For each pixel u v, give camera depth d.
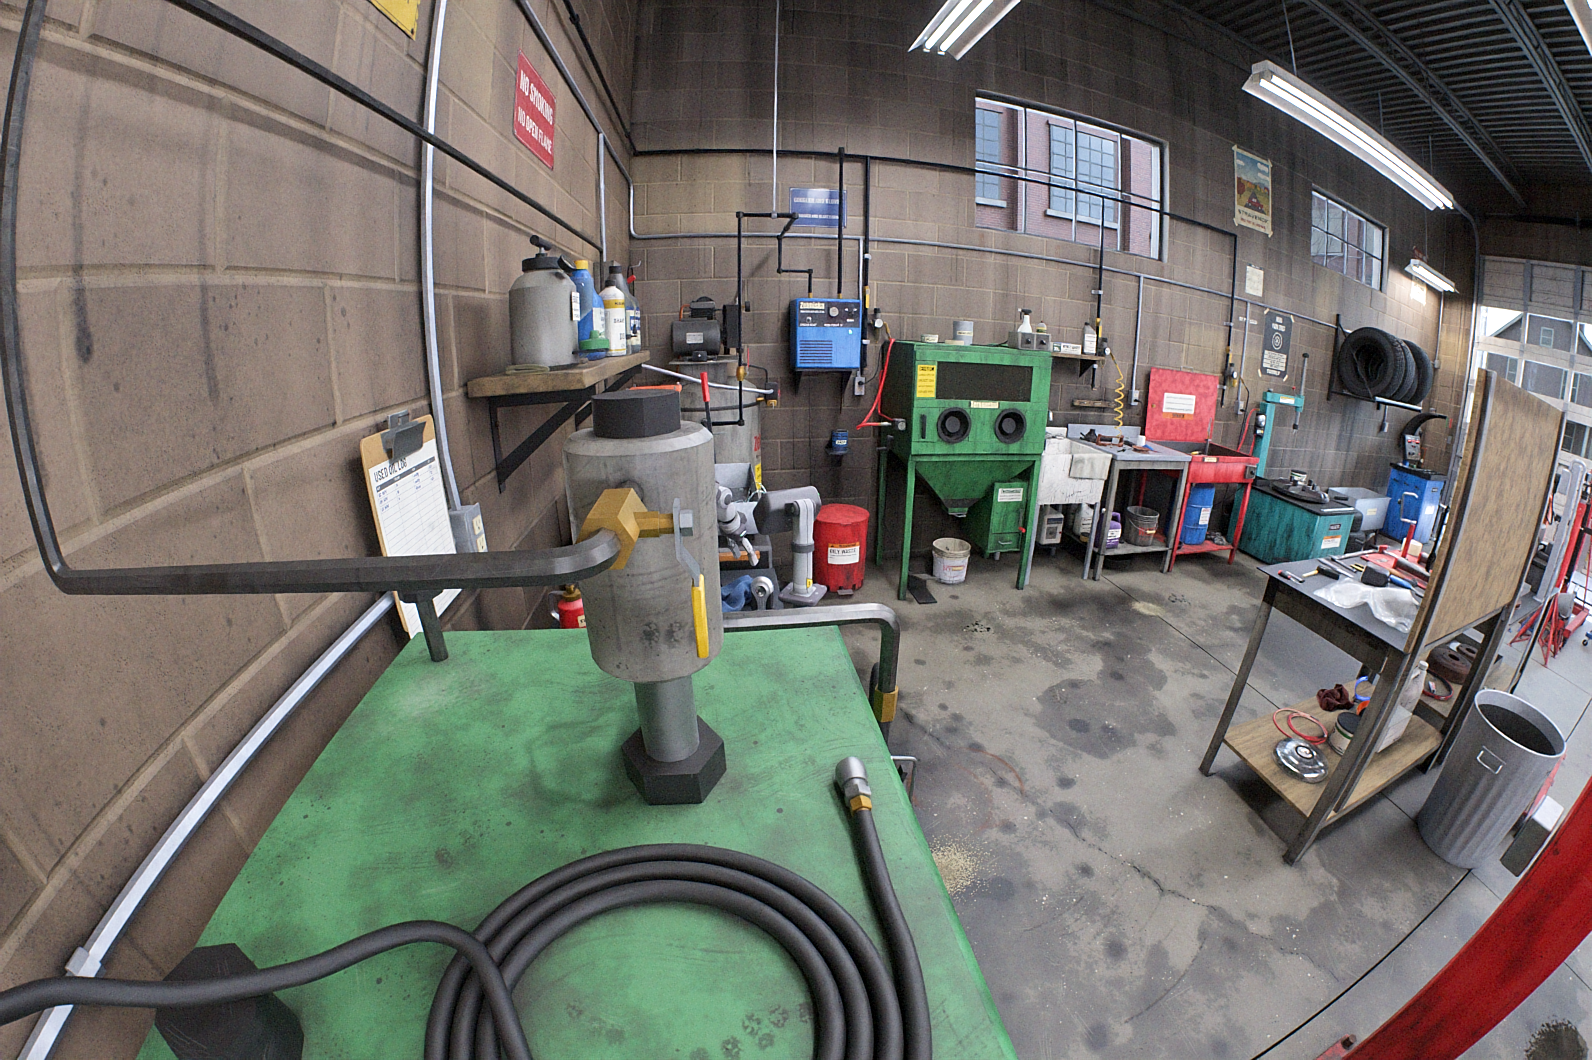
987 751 2.158
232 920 0.232
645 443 0.331
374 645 0.675
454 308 0.947
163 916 0.217
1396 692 1.094
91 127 0.145
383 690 0.540
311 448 0.547
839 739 0.524
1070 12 2.850
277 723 0.426
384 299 0.694
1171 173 3.376
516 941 0.289
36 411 0.163
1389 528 4.587
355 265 0.603
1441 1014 0.446
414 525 0.771
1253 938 1.174
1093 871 1.548
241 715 0.391
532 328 1.046
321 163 0.477
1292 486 3.750
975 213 3.323
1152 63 3.043
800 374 3.323
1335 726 1.648
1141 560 4.043
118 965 0.150
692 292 3.232
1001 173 3.196
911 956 0.296
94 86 0.129
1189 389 3.943
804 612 0.580
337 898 0.287
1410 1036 0.490
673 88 2.764
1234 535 3.883
